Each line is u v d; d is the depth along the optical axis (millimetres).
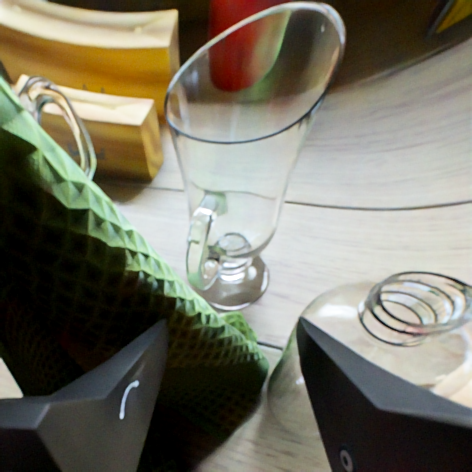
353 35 383
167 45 335
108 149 330
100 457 79
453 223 262
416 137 308
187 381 183
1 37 389
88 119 309
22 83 344
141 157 323
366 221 278
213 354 162
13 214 75
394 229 269
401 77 342
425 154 298
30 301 109
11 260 87
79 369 211
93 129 316
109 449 84
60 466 62
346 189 298
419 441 57
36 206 76
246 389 208
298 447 204
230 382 201
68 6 520
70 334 122
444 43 344
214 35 375
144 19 354
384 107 333
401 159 301
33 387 125
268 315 251
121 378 87
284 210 299
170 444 218
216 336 156
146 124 302
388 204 282
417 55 347
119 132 307
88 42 357
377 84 347
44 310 110
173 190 339
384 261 257
